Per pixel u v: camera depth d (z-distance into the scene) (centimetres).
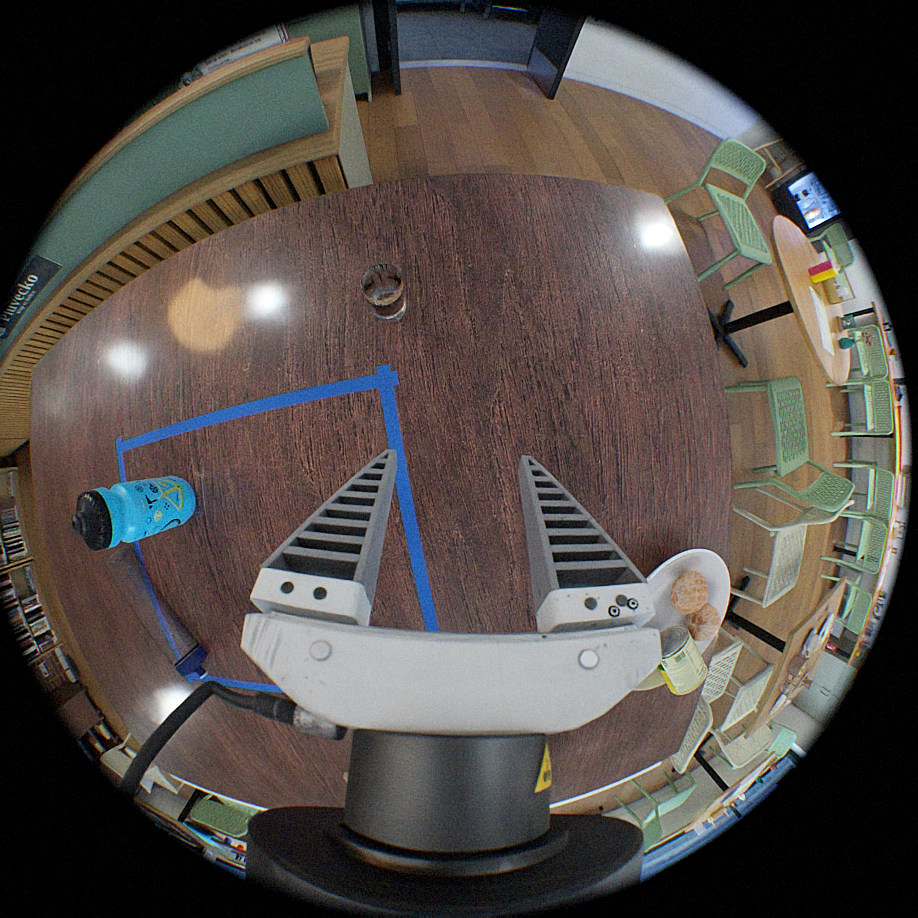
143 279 36.3
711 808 75.1
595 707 6.2
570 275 39.6
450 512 40.5
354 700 6.4
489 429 40.2
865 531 103.6
